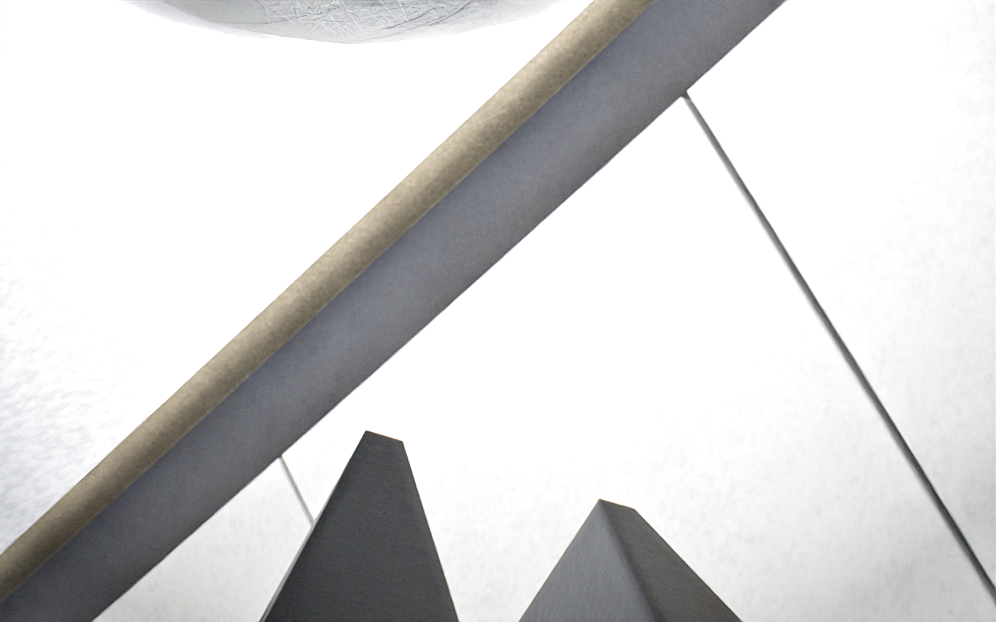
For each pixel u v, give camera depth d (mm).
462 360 1629
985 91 1444
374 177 247
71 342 246
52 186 224
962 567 1381
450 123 246
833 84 1508
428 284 1736
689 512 1499
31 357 244
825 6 1524
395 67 234
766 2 1622
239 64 223
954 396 1410
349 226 252
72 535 1888
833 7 1521
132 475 1857
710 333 1520
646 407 1535
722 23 1639
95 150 223
